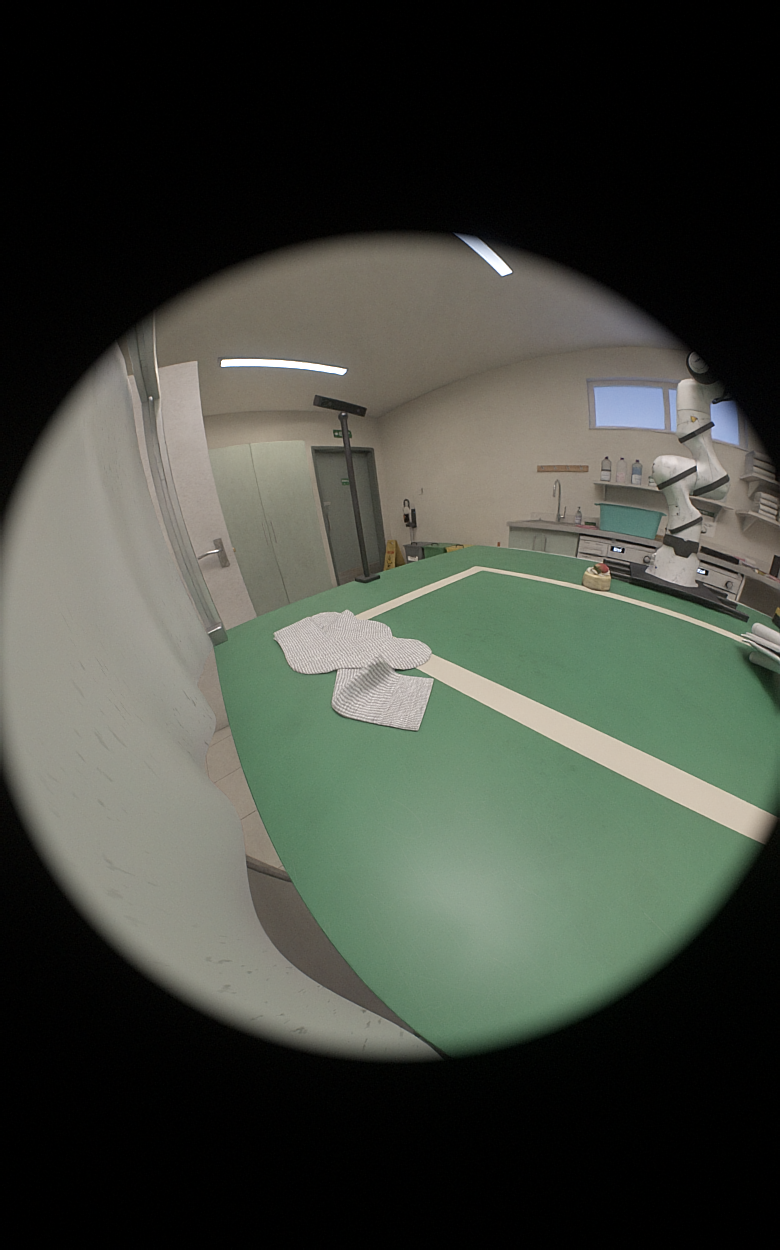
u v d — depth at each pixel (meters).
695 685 0.196
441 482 2.676
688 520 0.365
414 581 0.662
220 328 0.542
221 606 1.078
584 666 0.273
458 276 0.432
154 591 0.259
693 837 0.077
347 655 0.347
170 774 0.101
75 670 0.055
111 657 0.109
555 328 0.721
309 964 0.226
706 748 0.128
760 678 0.151
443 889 0.110
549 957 0.059
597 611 0.403
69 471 0.057
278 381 1.401
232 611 1.124
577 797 0.143
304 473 2.129
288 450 1.916
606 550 1.318
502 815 0.146
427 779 0.182
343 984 0.223
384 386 1.884
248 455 1.695
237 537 1.952
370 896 0.109
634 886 0.074
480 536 2.664
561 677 0.263
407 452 2.785
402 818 0.156
